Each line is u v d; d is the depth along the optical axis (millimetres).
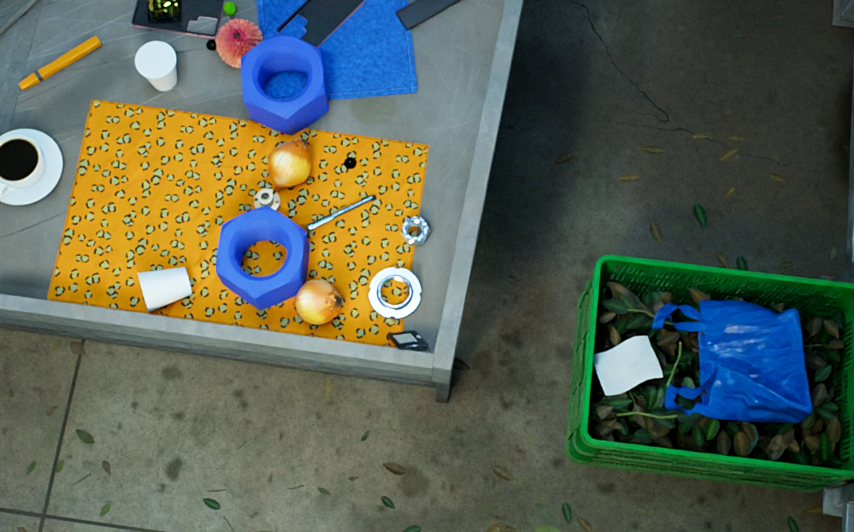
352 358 2080
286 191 2229
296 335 2079
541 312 2905
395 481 2783
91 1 2337
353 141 2259
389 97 2288
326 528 2750
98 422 2812
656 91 3078
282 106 2172
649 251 2953
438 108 2283
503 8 2269
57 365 2849
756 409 2560
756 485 2776
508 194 2991
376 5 2338
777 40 3125
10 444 2794
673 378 2629
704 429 2603
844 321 2745
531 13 3137
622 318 2683
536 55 3102
